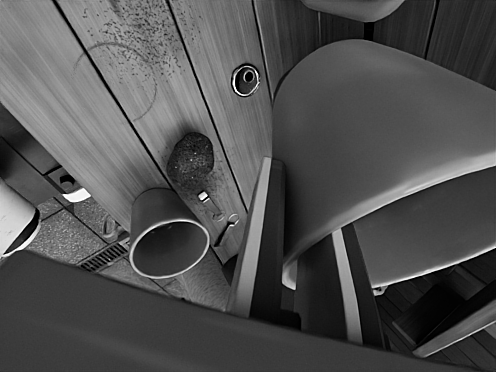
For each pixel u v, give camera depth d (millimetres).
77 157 276
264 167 79
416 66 74
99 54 232
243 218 490
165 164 339
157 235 375
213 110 328
